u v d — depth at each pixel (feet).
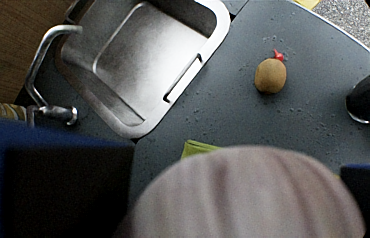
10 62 1.464
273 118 1.004
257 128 1.023
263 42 1.071
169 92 1.070
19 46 1.448
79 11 1.577
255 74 0.988
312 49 0.983
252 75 1.067
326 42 0.963
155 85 1.651
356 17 3.369
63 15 1.587
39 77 1.621
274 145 0.985
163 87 1.625
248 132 1.034
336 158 0.883
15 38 1.380
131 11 1.838
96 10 1.583
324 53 0.961
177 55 1.625
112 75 1.805
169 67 1.633
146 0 1.772
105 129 1.317
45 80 1.587
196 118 1.132
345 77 0.913
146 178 1.178
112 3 1.648
